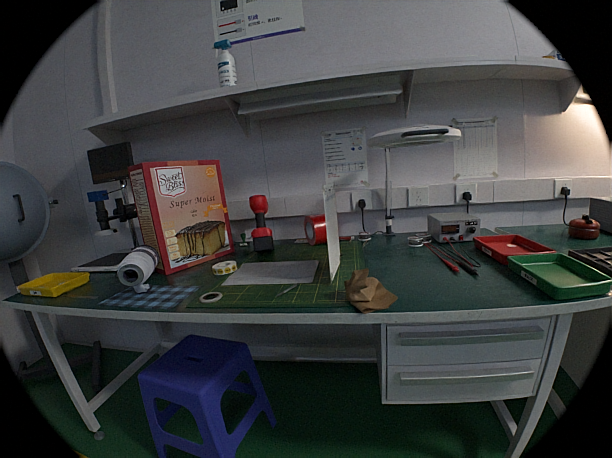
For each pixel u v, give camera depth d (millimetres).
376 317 572
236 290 761
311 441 1015
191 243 1031
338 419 1111
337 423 1091
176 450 995
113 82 1314
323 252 1048
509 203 1161
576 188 1054
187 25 1191
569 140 1045
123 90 1322
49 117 1436
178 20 1191
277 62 1177
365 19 1073
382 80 984
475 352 634
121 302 742
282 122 1240
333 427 1073
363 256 952
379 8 1051
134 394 1327
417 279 720
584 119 1004
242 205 1328
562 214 1127
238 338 1576
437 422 1025
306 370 1447
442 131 508
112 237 1554
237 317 629
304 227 1214
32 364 1552
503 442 861
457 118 1115
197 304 692
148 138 1365
